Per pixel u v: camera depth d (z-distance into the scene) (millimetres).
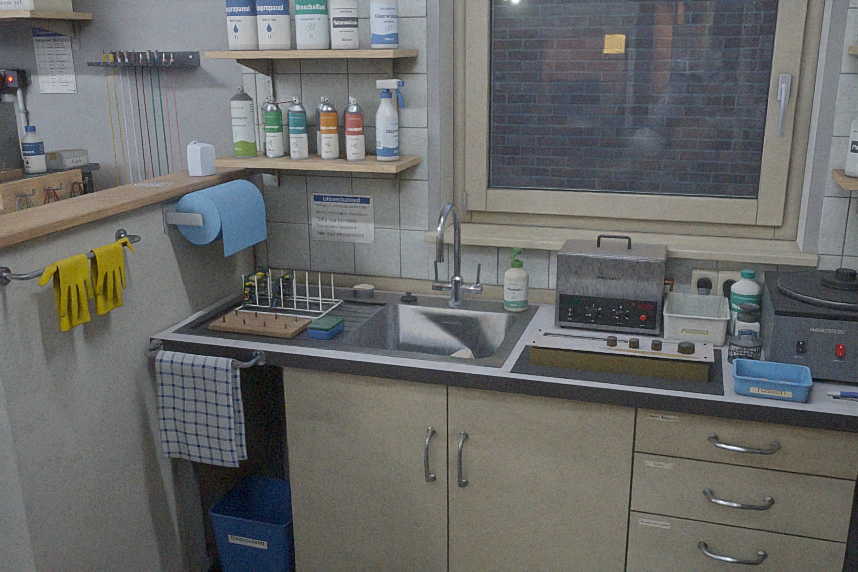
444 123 2424
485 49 2395
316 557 2231
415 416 2014
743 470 1800
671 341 1933
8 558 1882
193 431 2106
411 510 2094
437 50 2325
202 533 2396
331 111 2314
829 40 2023
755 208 2289
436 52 2327
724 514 1841
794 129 2224
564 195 2442
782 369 1825
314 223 2582
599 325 2162
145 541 2252
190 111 2619
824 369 1816
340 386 2057
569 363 1916
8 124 2460
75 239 1903
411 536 2116
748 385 1756
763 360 1966
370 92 2411
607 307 2141
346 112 2278
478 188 2517
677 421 1814
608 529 1939
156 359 2082
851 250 2132
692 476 1839
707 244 2274
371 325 2306
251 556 2385
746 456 1789
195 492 2343
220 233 2211
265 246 2662
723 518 1844
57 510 1916
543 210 2474
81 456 1980
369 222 2523
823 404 1724
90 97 2718
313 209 2570
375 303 2525
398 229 2506
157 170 2717
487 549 2057
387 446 2063
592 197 2418
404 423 2030
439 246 2188
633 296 2112
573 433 1899
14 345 1753
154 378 2233
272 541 2340
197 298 2401
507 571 2057
